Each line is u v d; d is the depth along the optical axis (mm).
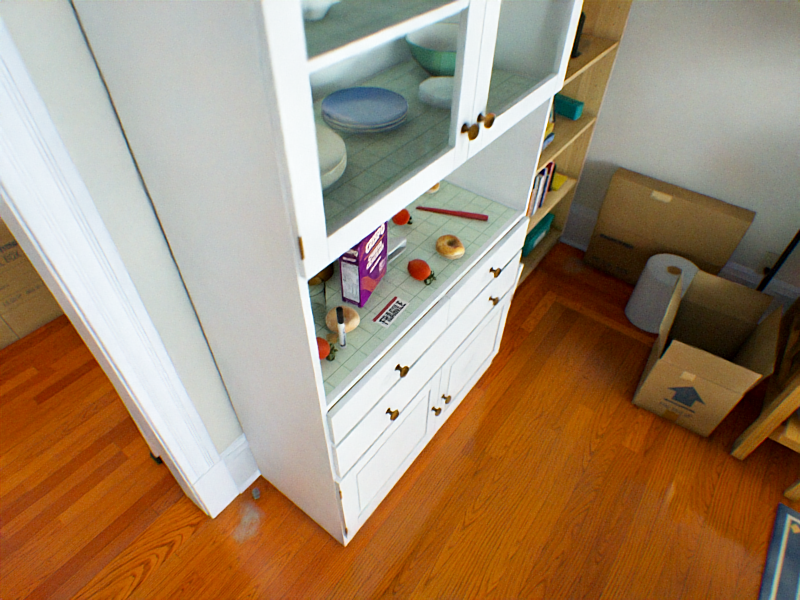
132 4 684
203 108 722
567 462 1961
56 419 2058
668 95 2204
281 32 574
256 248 868
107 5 724
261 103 634
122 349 1156
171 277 1201
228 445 1705
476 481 1901
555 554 1722
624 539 1760
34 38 784
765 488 1900
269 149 679
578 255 2853
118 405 2109
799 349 2055
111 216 1013
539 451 1992
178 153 847
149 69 752
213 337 1302
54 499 1826
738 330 2123
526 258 2687
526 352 2347
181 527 1759
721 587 1658
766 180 2158
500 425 2072
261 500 1836
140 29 707
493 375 2251
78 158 914
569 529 1781
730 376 1798
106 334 1100
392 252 1512
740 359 2079
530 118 1485
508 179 1653
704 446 2020
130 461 1935
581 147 2508
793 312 2237
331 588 1637
